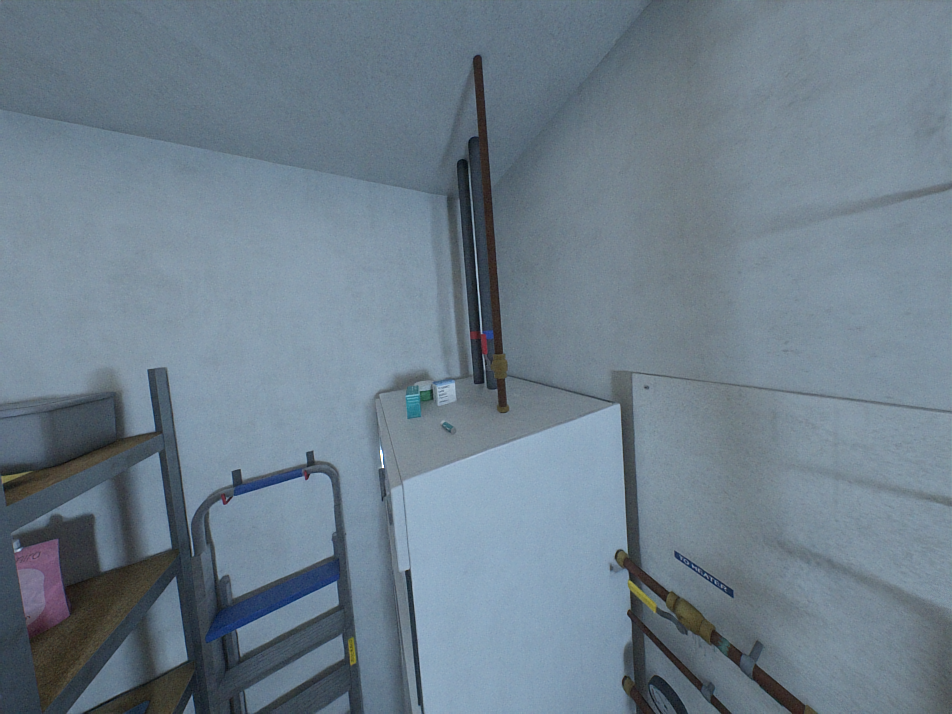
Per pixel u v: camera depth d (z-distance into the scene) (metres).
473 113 0.644
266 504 0.754
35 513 0.379
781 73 0.321
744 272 0.368
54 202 0.571
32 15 0.397
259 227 0.744
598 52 0.522
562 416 0.493
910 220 0.255
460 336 1.061
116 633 0.473
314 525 0.813
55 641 0.459
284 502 0.775
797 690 0.346
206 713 0.671
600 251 0.581
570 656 0.468
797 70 0.310
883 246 0.269
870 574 0.286
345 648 0.829
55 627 0.484
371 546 0.896
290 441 0.782
